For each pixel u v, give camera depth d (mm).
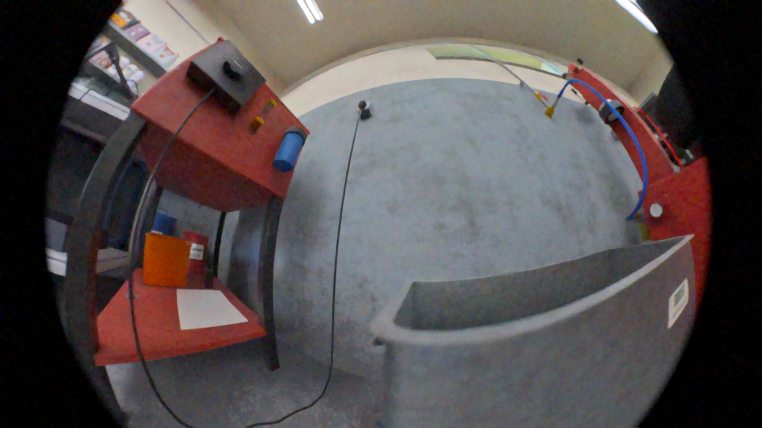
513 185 356
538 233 288
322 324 412
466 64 621
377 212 473
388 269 412
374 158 540
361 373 318
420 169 472
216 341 132
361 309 396
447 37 976
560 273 183
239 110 219
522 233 311
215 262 535
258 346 325
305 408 138
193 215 777
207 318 179
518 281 233
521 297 217
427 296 299
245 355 242
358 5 639
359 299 408
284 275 516
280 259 545
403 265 403
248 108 244
